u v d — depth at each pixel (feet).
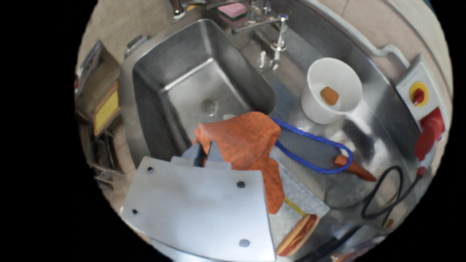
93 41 1.358
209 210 0.227
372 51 0.984
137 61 1.484
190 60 2.220
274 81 1.377
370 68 1.087
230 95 2.211
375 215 0.448
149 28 2.758
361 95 0.972
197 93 2.202
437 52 0.378
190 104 2.114
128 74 1.366
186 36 1.850
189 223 0.180
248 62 1.476
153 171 0.278
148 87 1.807
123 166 2.978
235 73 2.045
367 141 1.130
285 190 0.945
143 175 0.251
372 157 1.053
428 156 0.341
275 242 0.706
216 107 2.111
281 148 1.080
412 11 0.454
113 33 1.889
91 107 2.132
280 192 0.849
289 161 1.065
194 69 2.366
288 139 1.145
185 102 2.124
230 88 2.261
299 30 1.621
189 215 0.200
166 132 1.693
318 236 0.723
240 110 2.113
